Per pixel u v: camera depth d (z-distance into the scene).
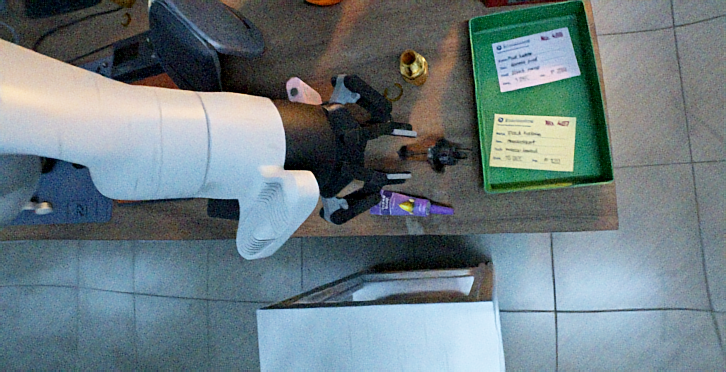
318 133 0.276
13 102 0.153
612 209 0.387
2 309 1.804
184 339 1.443
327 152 0.281
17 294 1.792
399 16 0.481
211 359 1.396
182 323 1.452
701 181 0.969
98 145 0.179
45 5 0.713
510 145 0.422
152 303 1.509
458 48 0.453
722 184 0.955
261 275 1.362
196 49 0.431
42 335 1.711
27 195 0.193
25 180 0.184
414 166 0.457
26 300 1.768
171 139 0.208
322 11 0.516
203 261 1.445
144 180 0.207
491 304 0.552
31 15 0.721
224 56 0.561
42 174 0.676
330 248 1.289
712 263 0.946
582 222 0.395
